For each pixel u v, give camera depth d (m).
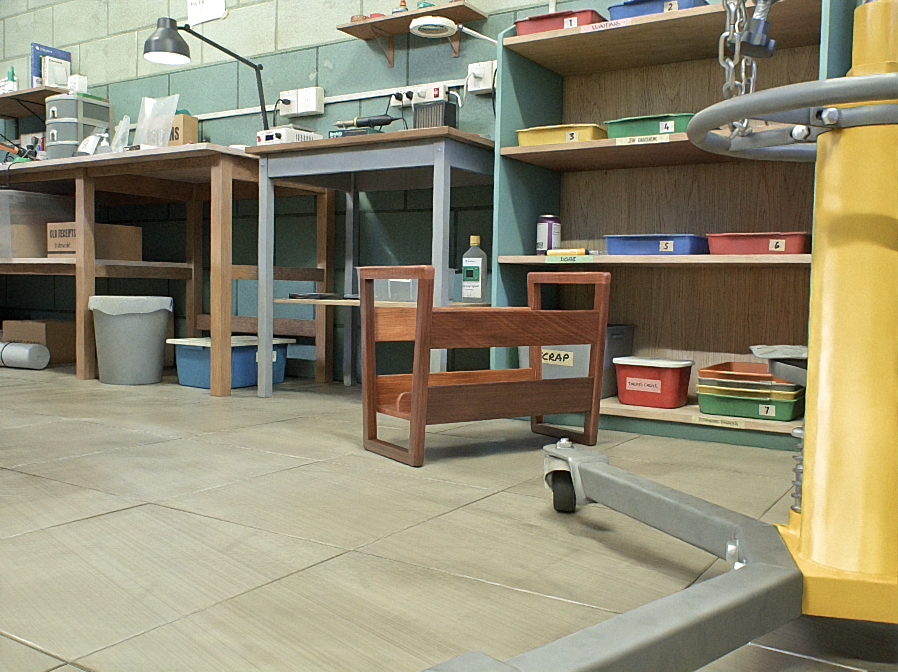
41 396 2.496
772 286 2.204
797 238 1.859
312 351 3.092
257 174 2.659
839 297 0.769
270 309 2.552
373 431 1.769
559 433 1.946
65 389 2.665
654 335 2.379
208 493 1.384
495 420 2.208
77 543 1.108
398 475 1.543
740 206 2.240
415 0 2.791
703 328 2.304
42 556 1.053
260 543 1.124
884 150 0.743
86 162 2.782
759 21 0.797
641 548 1.135
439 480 1.512
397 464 1.638
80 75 3.570
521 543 1.146
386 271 1.686
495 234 2.215
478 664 0.536
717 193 2.271
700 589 0.699
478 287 2.455
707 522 0.937
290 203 3.124
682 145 2.008
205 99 3.348
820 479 0.788
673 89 2.325
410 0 2.802
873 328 0.753
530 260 2.164
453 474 1.561
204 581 0.977
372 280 1.774
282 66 3.121
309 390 2.757
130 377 2.806
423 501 1.359
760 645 0.829
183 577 0.988
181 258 3.456
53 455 1.659
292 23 3.086
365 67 2.913
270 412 2.271
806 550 0.807
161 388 2.736
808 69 2.138
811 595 0.762
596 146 2.057
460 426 2.102
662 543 1.160
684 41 2.120
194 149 2.474
